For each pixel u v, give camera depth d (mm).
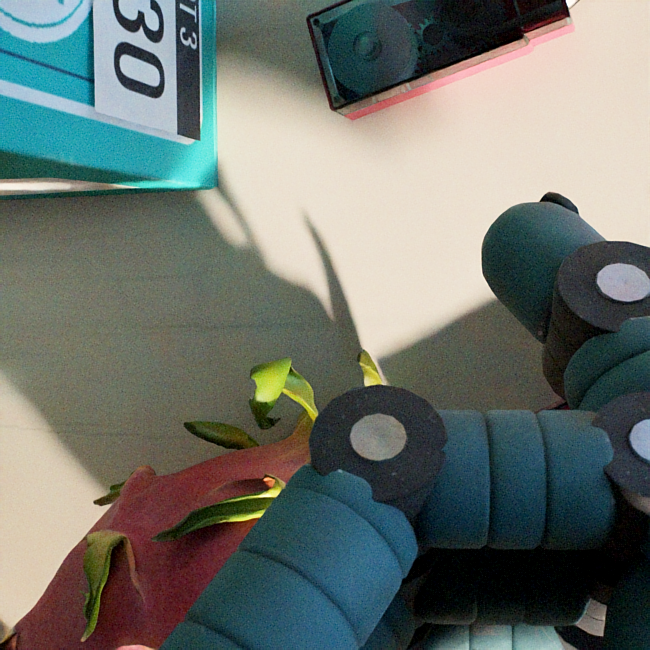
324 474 108
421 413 113
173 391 249
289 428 237
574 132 207
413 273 223
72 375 260
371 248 226
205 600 100
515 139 212
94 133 188
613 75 204
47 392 264
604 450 108
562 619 127
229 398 243
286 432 237
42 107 172
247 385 241
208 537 181
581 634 140
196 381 246
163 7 210
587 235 149
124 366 254
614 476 106
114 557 178
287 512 105
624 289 138
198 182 231
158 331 249
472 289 218
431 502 108
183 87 219
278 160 234
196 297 245
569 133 208
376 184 225
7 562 272
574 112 207
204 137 233
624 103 203
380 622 121
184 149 224
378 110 222
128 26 196
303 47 230
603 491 107
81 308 258
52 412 264
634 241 204
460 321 219
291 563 100
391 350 226
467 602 126
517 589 124
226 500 182
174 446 250
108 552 176
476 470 108
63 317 260
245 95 236
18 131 166
